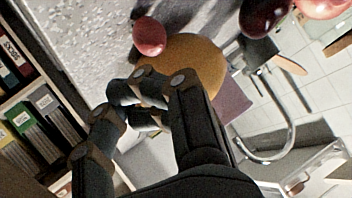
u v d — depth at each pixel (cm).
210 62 23.3
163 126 13.9
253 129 138.7
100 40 17.8
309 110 94.7
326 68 77.6
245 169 135.7
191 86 10.1
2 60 116.0
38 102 121.2
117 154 154.9
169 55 22.8
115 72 25.1
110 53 20.7
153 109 14.1
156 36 17.4
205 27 31.9
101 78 24.1
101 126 14.0
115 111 14.7
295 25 77.0
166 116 13.4
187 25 26.9
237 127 153.4
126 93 13.2
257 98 117.3
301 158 100.8
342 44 38.4
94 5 14.1
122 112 14.9
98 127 13.9
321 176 116.6
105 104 14.7
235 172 7.3
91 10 14.3
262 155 137.7
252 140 148.0
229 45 56.4
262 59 52.4
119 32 18.6
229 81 35.3
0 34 115.2
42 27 12.9
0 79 128.9
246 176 7.4
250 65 54.8
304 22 39.8
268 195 166.3
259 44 51.8
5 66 116.4
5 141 121.7
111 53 20.8
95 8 14.4
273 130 123.1
